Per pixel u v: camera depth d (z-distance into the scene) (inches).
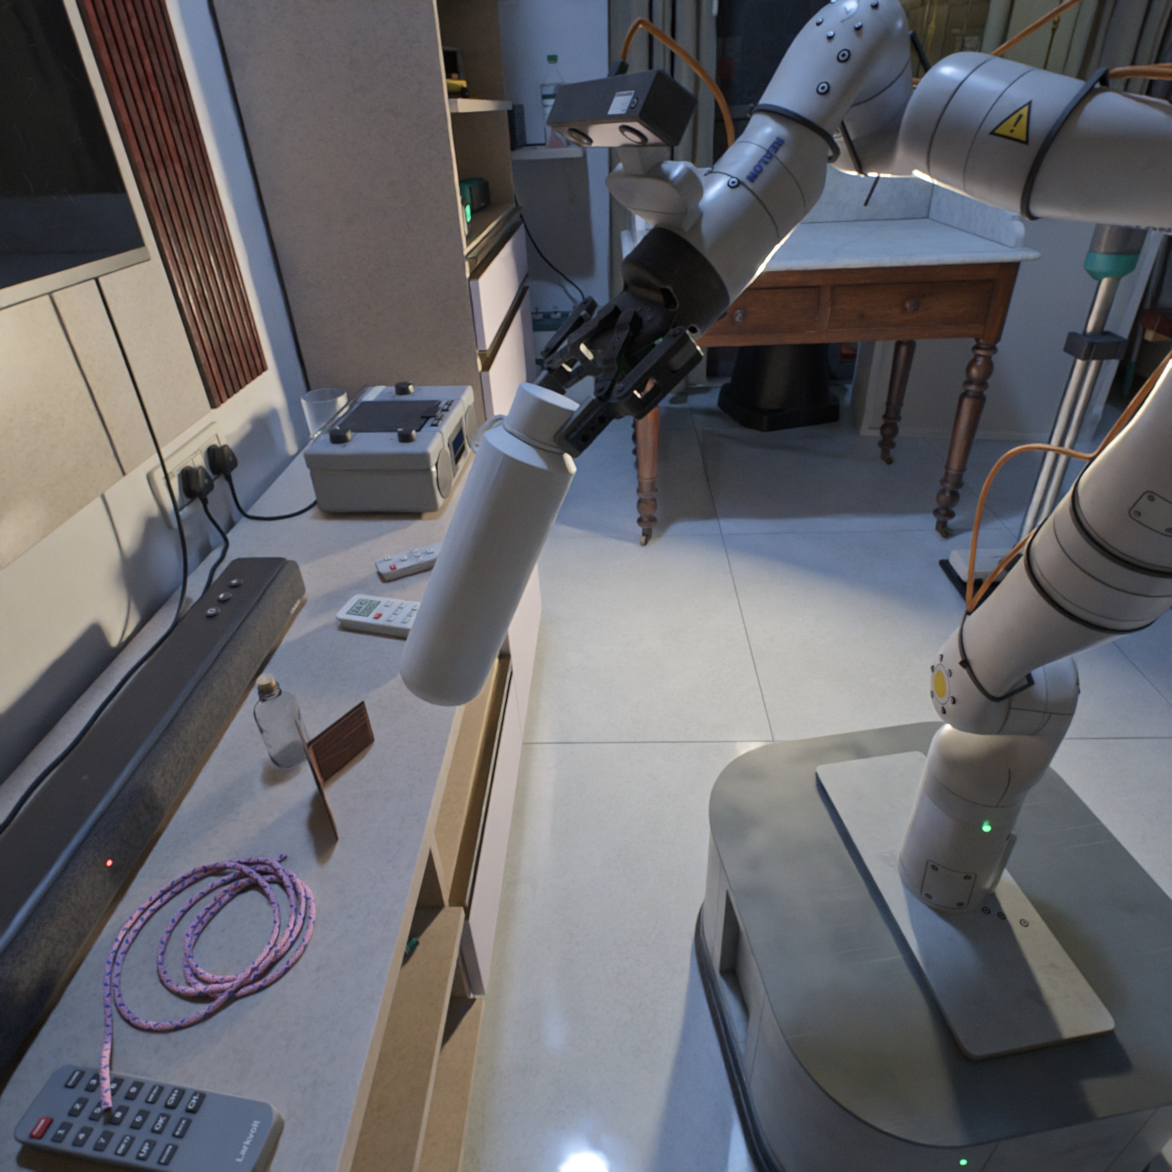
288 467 52.35
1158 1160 32.98
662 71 14.87
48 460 30.08
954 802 27.82
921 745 39.09
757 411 106.59
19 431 28.65
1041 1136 25.14
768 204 18.59
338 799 26.66
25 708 29.77
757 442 103.55
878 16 17.67
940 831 28.88
